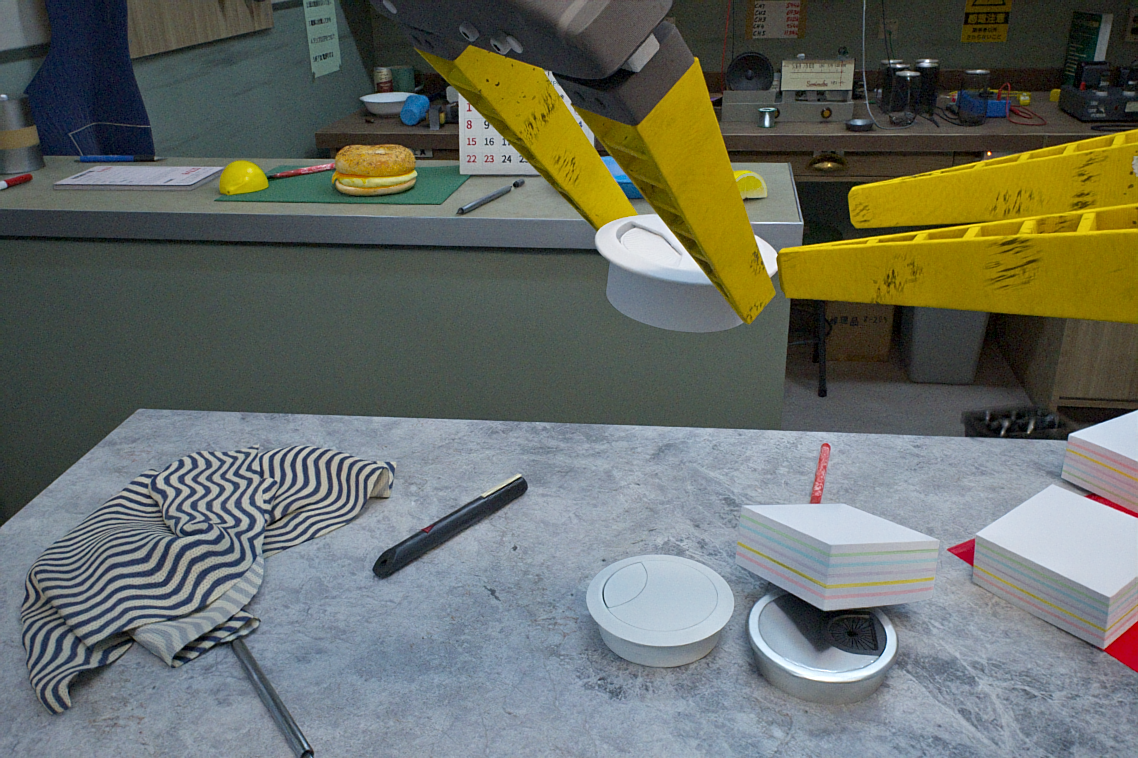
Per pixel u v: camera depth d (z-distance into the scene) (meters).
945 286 0.289
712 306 0.377
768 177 1.283
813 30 2.840
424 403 1.271
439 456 0.869
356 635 0.651
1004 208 0.361
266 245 1.213
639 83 0.264
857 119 2.391
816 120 2.475
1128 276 0.252
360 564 0.724
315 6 2.605
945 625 0.646
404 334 1.234
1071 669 0.606
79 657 0.624
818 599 0.604
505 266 1.176
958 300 0.287
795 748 0.553
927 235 0.297
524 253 1.165
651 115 0.271
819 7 2.813
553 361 1.218
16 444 1.401
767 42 2.872
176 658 0.634
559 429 0.910
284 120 2.455
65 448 1.391
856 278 0.308
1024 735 0.559
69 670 0.603
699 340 1.177
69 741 0.574
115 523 0.755
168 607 0.663
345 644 0.644
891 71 2.475
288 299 1.239
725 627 0.649
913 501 0.783
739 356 1.177
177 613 0.661
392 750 0.560
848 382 2.859
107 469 0.864
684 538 0.744
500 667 0.620
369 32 3.007
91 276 1.269
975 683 0.597
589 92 0.273
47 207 1.233
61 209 1.221
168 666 0.629
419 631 0.653
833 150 2.343
